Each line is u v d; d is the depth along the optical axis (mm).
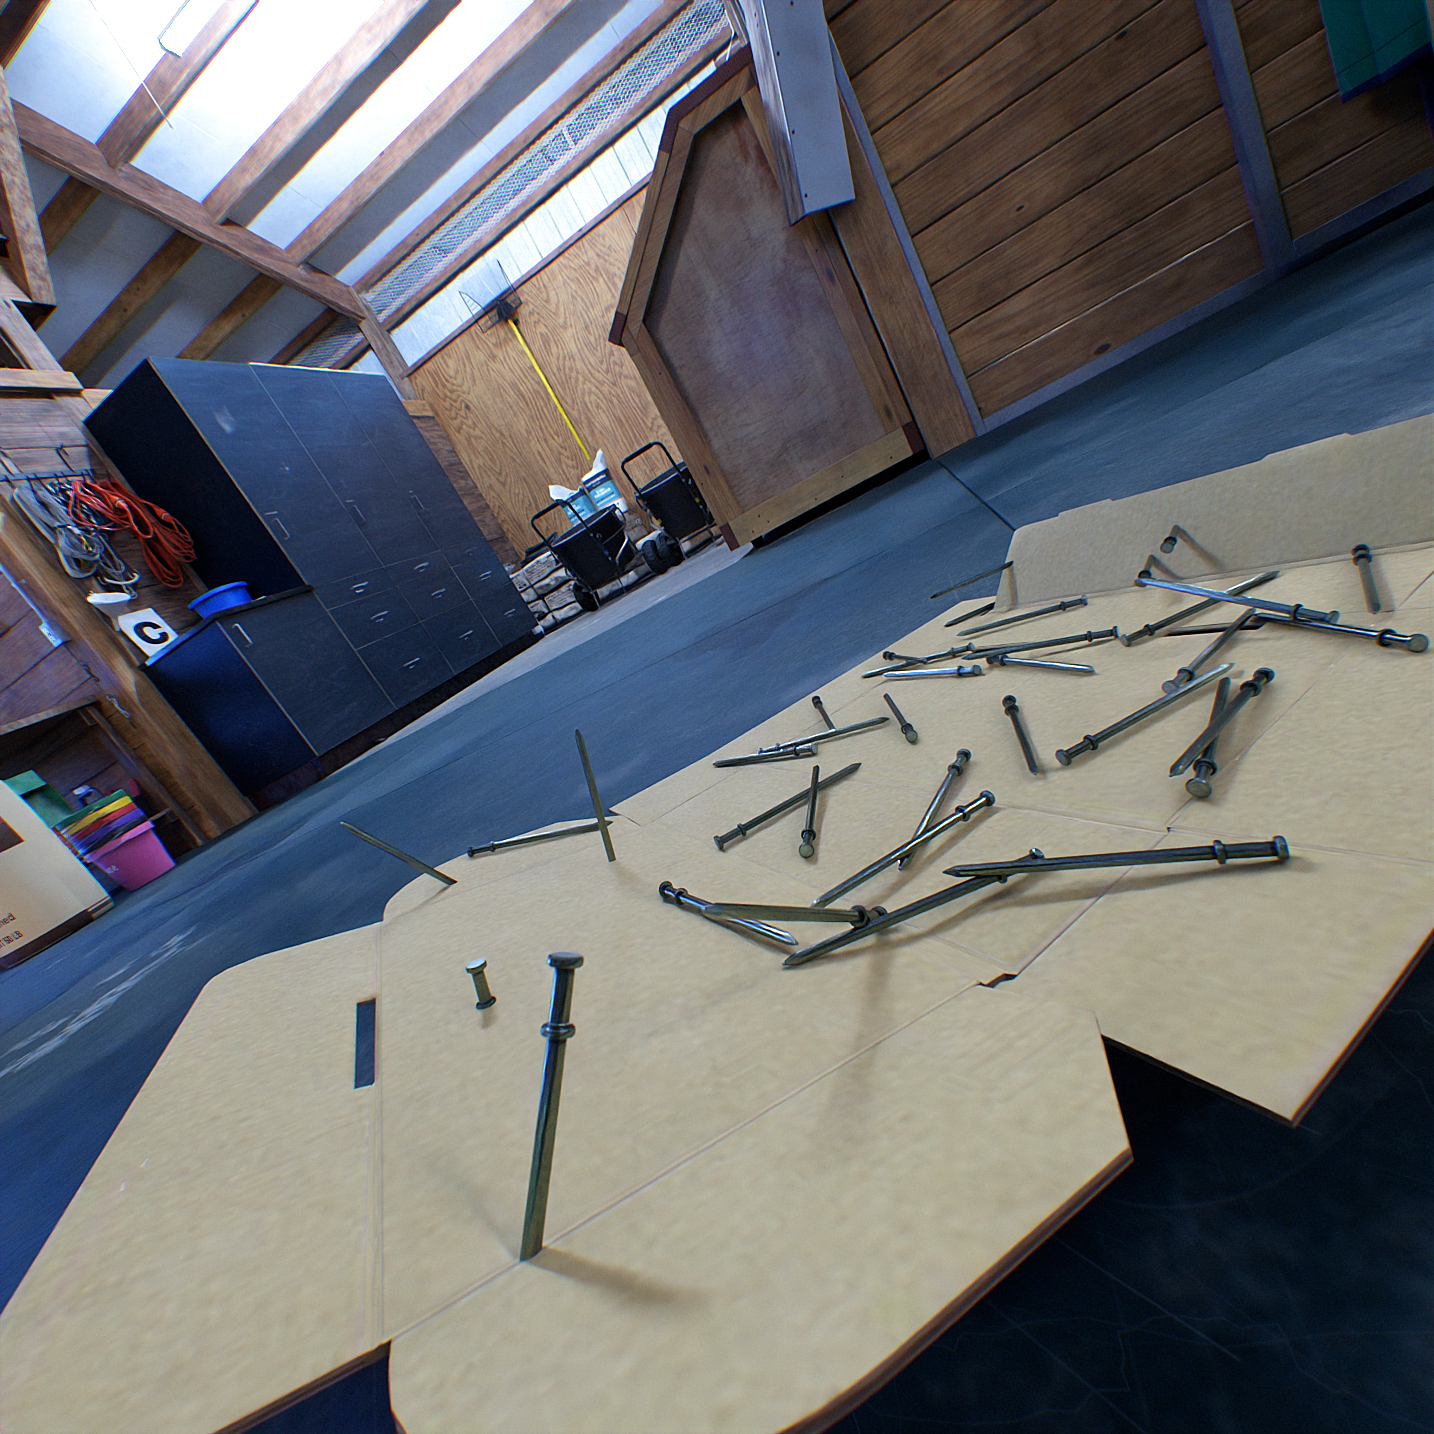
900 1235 105
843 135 1829
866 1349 88
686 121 1999
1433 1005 163
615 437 5907
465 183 5413
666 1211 131
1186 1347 133
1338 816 191
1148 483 687
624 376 5696
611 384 5742
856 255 1957
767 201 2067
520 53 4555
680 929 262
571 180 5376
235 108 4335
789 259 2114
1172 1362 132
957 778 311
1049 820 249
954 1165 117
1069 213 1832
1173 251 1819
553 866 381
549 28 4481
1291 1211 143
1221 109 1693
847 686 535
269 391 3809
